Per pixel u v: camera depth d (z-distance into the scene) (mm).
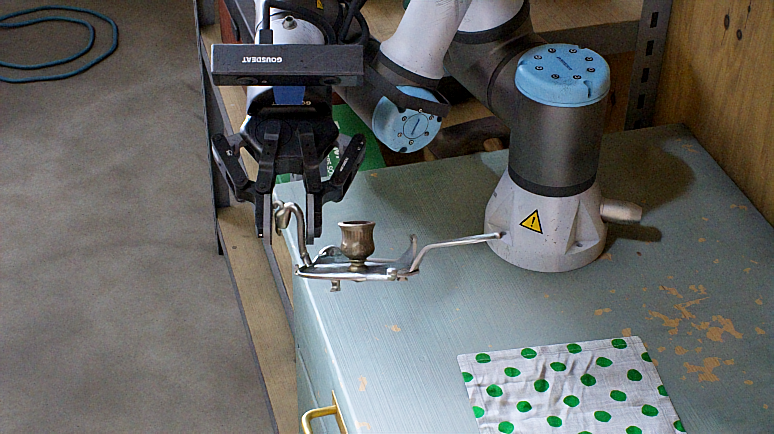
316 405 1396
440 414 1086
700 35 1399
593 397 1103
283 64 991
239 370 2342
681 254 1269
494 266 1250
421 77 1090
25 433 2210
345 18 1138
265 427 2227
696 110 1436
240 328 2436
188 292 2521
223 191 2568
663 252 1271
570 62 1170
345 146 1036
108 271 2571
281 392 2159
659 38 1476
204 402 2275
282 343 2258
